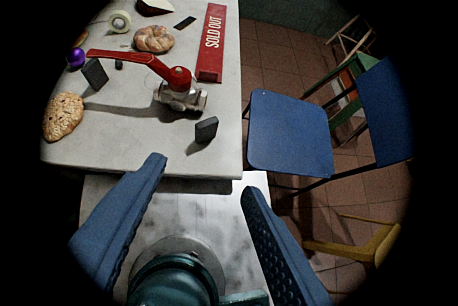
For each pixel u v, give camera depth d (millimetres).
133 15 399
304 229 1018
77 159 248
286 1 1552
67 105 258
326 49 1835
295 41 1754
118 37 359
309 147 699
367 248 633
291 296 55
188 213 305
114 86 309
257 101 737
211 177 286
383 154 475
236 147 310
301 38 1808
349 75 877
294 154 672
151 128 292
